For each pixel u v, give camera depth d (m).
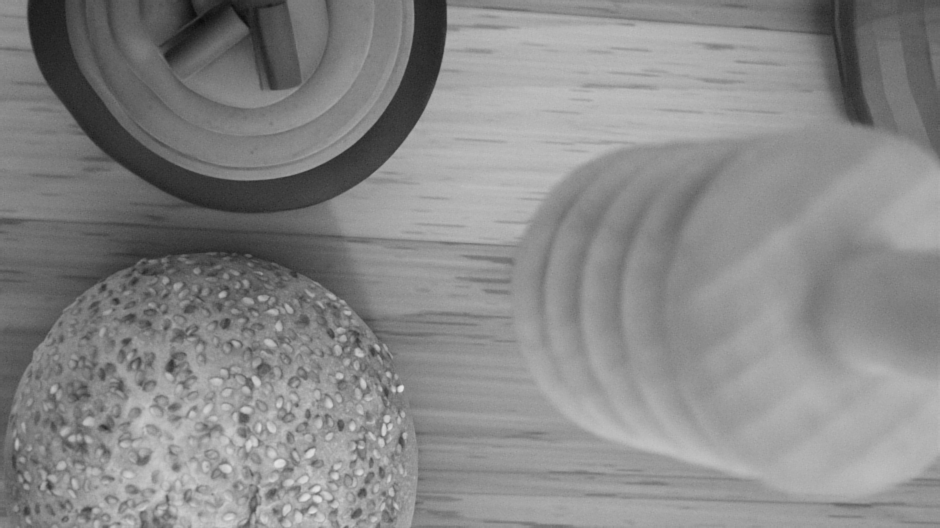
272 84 0.236
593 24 0.303
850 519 0.322
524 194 0.305
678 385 0.090
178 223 0.296
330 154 0.258
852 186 0.086
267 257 0.299
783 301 0.085
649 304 0.089
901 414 0.087
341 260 0.301
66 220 0.293
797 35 0.310
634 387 0.095
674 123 0.308
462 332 0.306
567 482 0.313
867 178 0.086
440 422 0.308
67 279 0.294
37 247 0.293
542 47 0.303
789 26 0.309
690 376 0.084
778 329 0.085
